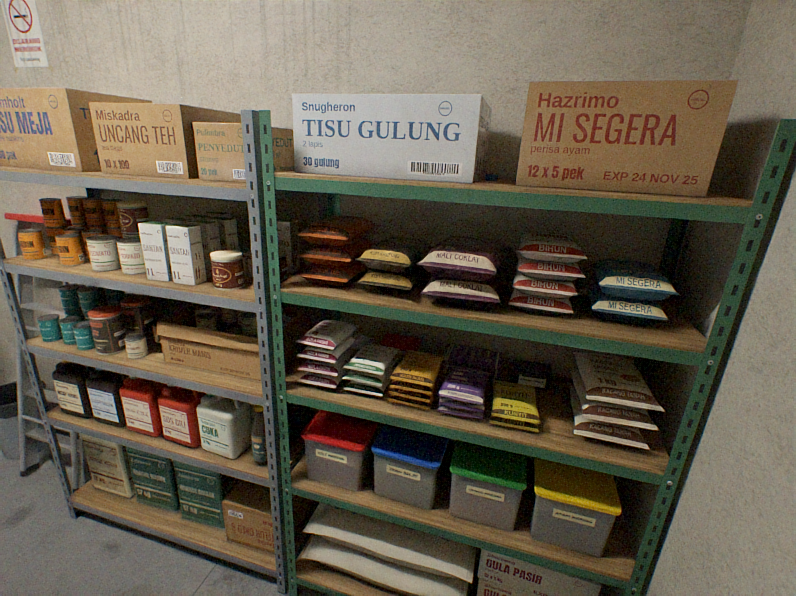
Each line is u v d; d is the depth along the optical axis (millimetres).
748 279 930
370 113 1088
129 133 1324
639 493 1388
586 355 1328
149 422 1694
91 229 1677
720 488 925
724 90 867
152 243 1399
